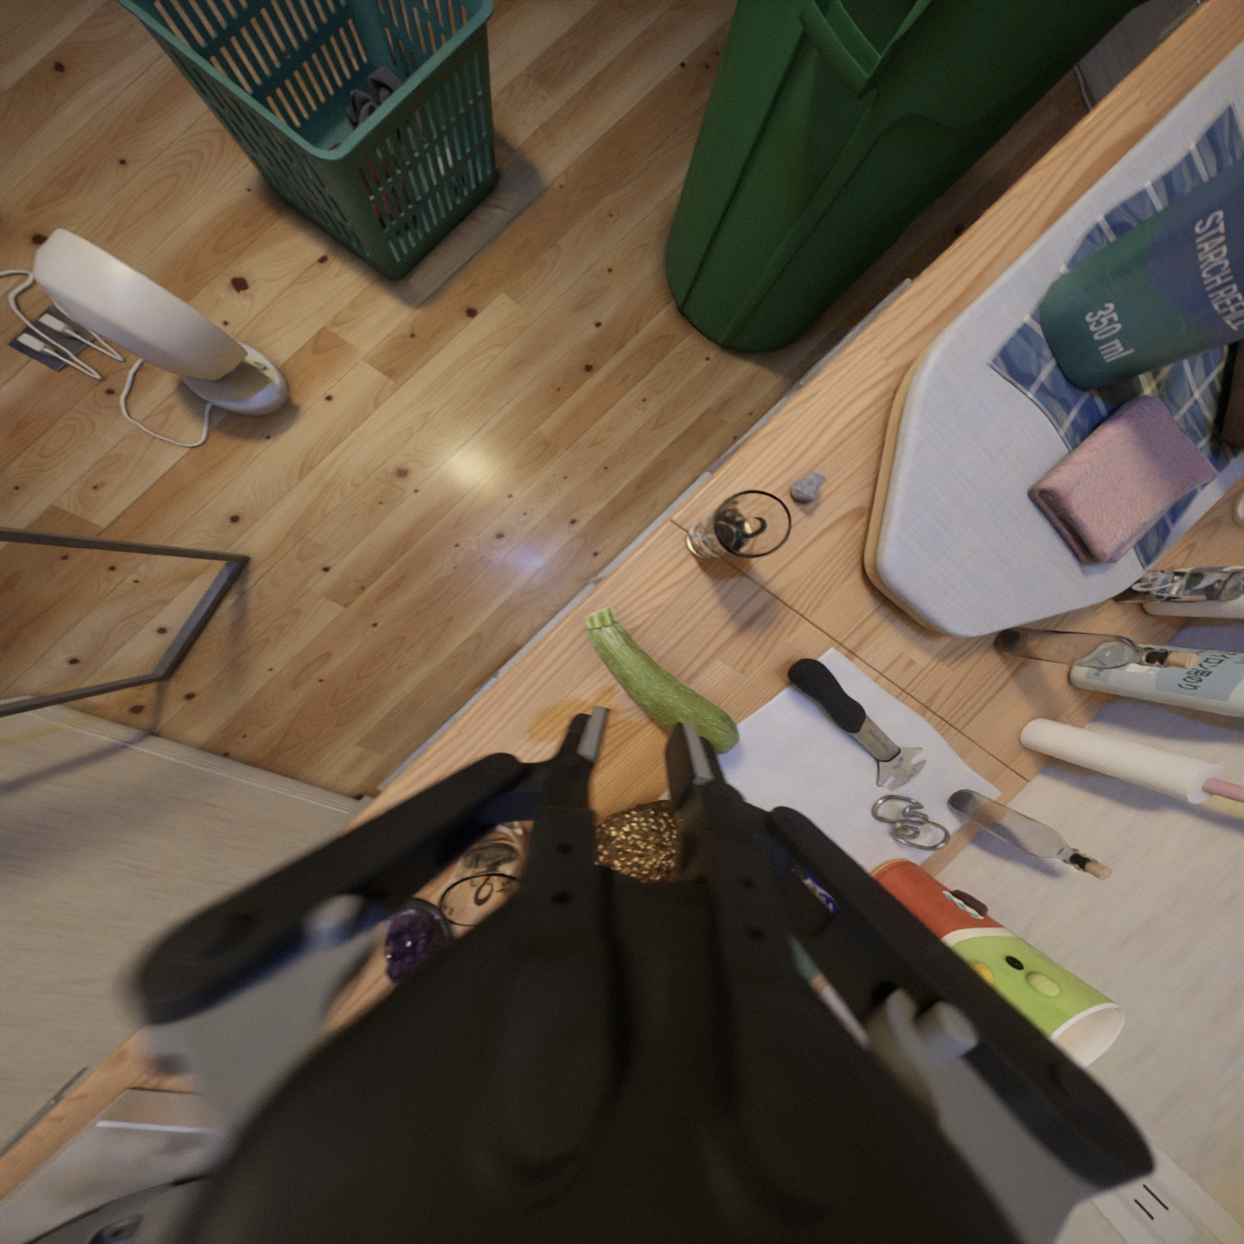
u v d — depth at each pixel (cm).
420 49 67.4
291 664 93.8
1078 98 110.1
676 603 25.2
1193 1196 20.7
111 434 76.9
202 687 90.3
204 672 89.7
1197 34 25.1
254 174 73.6
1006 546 26.8
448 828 6.7
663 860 24.8
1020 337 23.1
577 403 96.2
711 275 83.1
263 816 86.6
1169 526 30.3
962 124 51.0
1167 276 18.9
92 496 78.2
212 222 73.7
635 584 24.2
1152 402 24.7
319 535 89.2
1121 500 26.4
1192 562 37.5
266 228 75.7
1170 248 18.3
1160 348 21.2
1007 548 26.8
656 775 27.8
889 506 24.5
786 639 27.9
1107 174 22.8
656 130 87.5
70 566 79.8
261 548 87.1
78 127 67.1
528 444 95.6
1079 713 38.5
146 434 78.1
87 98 66.7
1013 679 34.9
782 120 55.6
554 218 86.6
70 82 65.8
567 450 98.1
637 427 100.9
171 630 86.4
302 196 75.5
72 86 66.0
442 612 99.5
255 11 58.3
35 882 57.6
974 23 41.8
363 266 80.5
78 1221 22.4
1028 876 34.4
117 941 56.6
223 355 65.9
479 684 106.0
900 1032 5.2
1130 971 27.3
